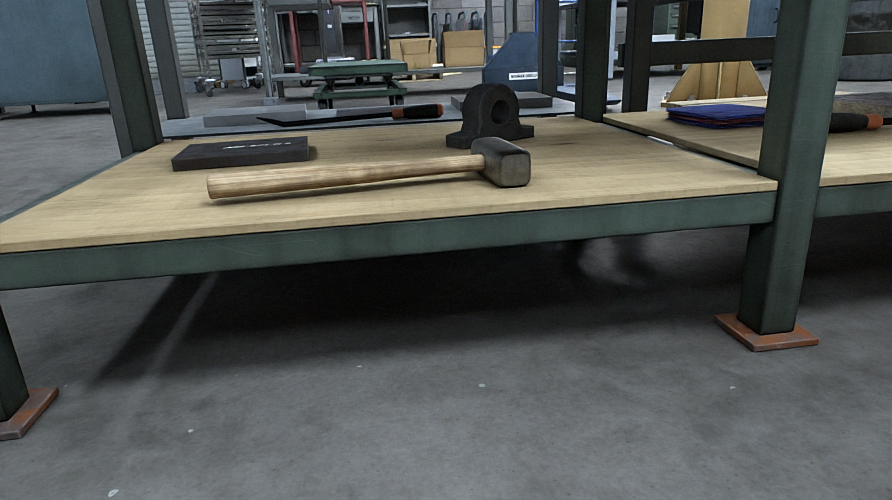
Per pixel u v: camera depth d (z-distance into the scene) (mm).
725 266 1008
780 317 749
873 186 712
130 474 571
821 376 680
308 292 977
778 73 678
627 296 910
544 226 667
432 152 966
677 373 699
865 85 3834
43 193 1783
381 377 718
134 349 813
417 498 525
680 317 836
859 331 776
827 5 626
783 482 525
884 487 514
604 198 666
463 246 660
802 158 681
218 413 661
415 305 911
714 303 874
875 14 3935
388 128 1263
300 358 770
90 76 4030
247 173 688
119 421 654
